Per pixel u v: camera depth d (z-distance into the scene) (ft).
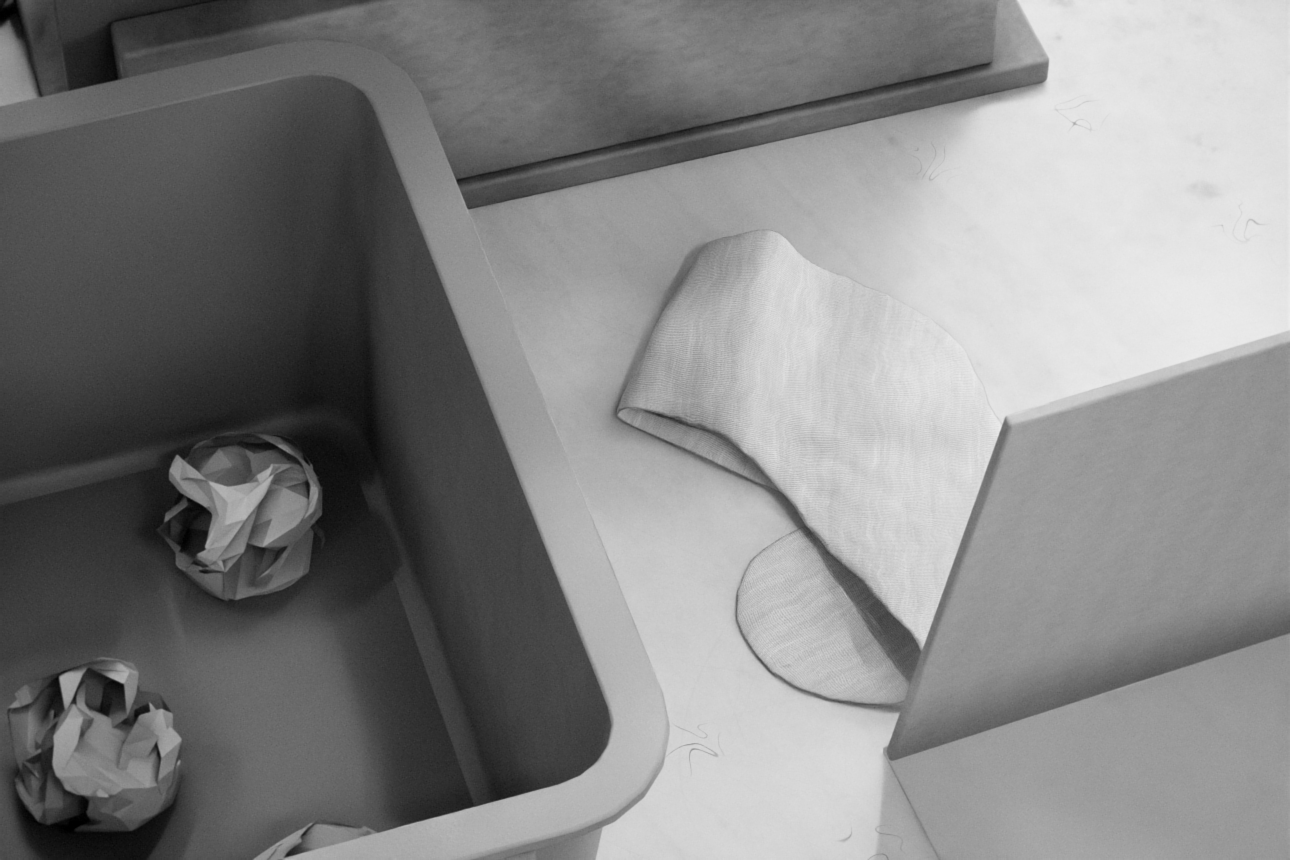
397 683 3.725
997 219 4.159
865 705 3.721
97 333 3.793
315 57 3.670
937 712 3.587
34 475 3.888
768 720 3.709
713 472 3.920
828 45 4.161
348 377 3.905
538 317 4.065
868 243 4.136
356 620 3.777
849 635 3.769
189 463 3.811
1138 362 4.019
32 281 3.723
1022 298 4.081
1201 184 4.193
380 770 3.655
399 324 3.680
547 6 3.989
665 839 3.617
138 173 3.676
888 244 4.135
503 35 4.001
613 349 4.034
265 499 3.741
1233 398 3.162
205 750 3.672
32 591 3.803
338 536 3.849
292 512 3.745
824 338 4.022
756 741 3.692
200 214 3.734
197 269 3.779
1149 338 4.041
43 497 3.884
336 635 3.765
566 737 3.312
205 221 3.742
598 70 4.082
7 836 3.606
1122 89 4.294
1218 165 4.213
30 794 3.603
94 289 3.754
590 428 3.961
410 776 3.651
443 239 3.508
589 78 4.087
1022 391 3.992
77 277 3.738
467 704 3.677
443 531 3.648
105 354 3.815
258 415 3.934
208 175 3.704
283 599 3.795
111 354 3.817
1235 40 4.346
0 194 3.640
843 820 3.630
